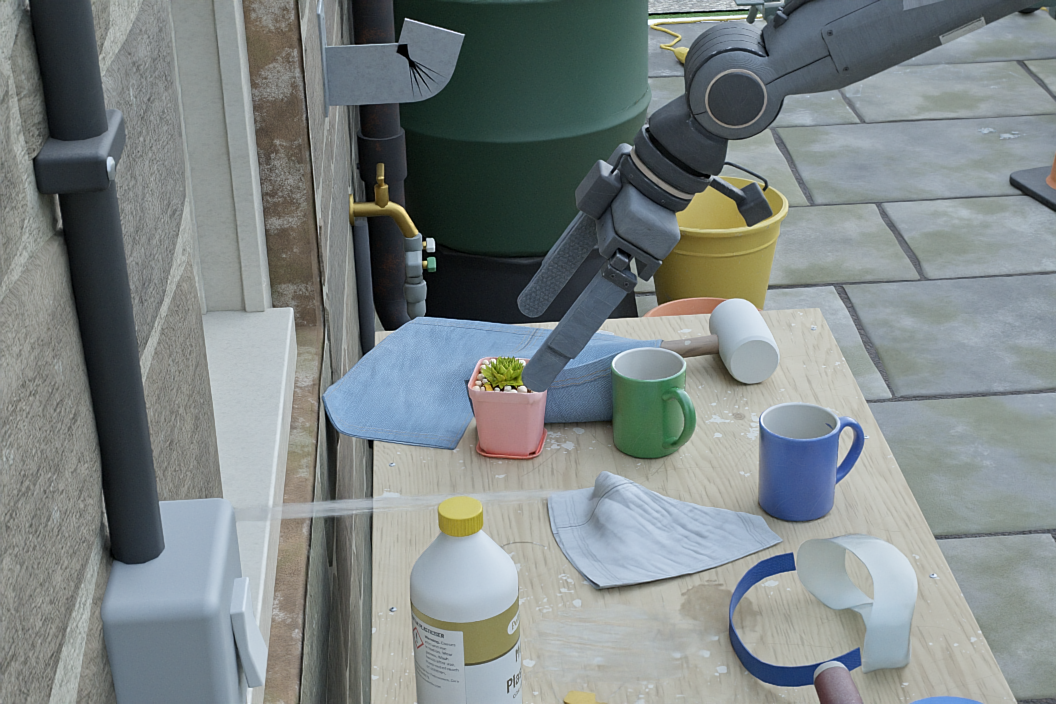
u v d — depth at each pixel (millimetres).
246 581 709
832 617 1673
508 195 3421
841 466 1858
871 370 3720
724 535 1792
